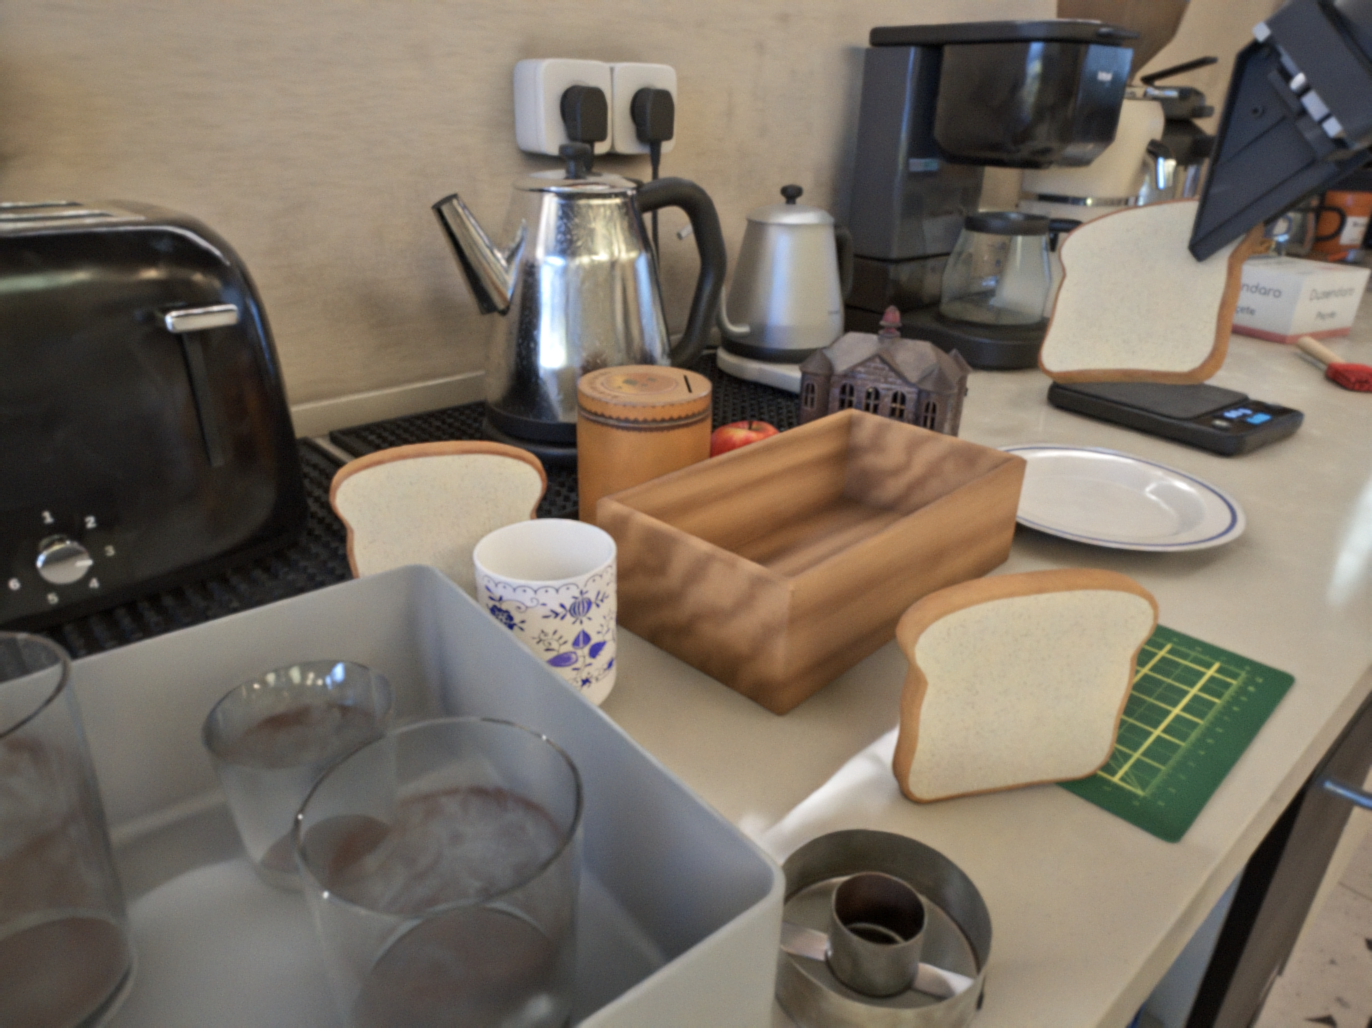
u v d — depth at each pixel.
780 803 0.398
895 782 0.412
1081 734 0.399
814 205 1.151
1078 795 0.406
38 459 0.453
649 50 0.914
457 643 0.406
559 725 0.342
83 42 0.614
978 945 0.322
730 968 0.240
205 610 0.519
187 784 0.378
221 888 0.344
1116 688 0.391
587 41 0.865
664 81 0.884
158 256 0.474
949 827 0.387
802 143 1.101
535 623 0.401
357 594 0.398
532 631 0.403
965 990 0.286
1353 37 0.416
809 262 0.907
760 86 1.027
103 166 0.644
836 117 1.126
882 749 0.432
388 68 0.752
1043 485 0.726
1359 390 1.012
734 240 1.078
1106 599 0.367
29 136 0.611
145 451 0.487
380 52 0.743
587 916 0.337
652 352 0.716
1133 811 0.395
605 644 0.426
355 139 0.752
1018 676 0.376
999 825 0.389
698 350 0.801
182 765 0.374
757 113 1.037
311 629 0.390
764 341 0.927
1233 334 1.264
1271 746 0.442
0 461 0.443
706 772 0.415
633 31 0.895
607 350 0.689
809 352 0.930
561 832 0.292
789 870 0.340
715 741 0.435
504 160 0.847
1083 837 0.383
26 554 0.462
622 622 0.524
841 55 1.097
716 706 0.460
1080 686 0.386
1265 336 1.235
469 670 0.402
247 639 0.373
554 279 0.671
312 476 0.695
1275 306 1.216
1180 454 0.815
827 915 0.343
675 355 0.796
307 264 0.759
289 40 0.696
